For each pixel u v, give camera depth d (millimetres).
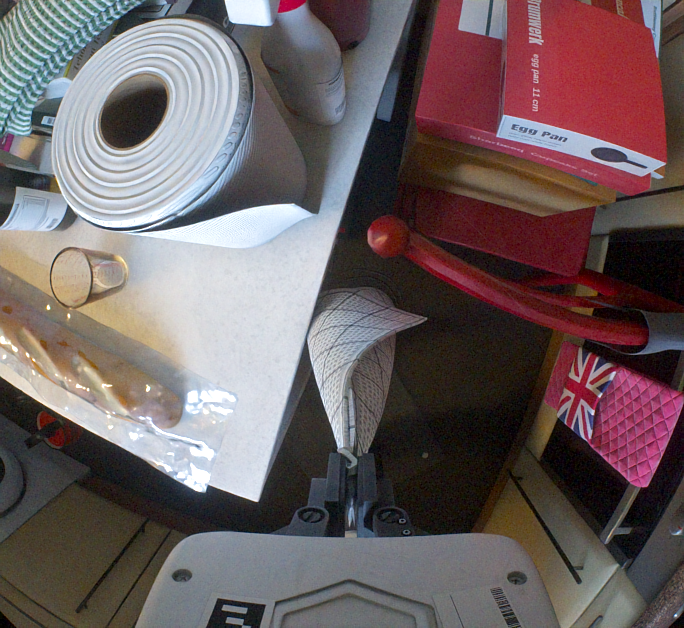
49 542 780
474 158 451
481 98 364
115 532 970
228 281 425
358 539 99
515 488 975
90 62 174
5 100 209
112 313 434
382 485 160
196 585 77
